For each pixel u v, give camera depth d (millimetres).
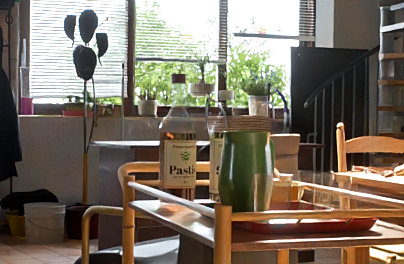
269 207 1756
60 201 6685
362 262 2874
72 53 6609
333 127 7345
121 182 1956
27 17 6919
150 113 6995
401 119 7256
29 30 6934
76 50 6668
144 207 1800
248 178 1580
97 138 6763
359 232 1454
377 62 7307
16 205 6253
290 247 1337
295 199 1834
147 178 4747
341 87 7377
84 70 6432
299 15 7812
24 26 6914
